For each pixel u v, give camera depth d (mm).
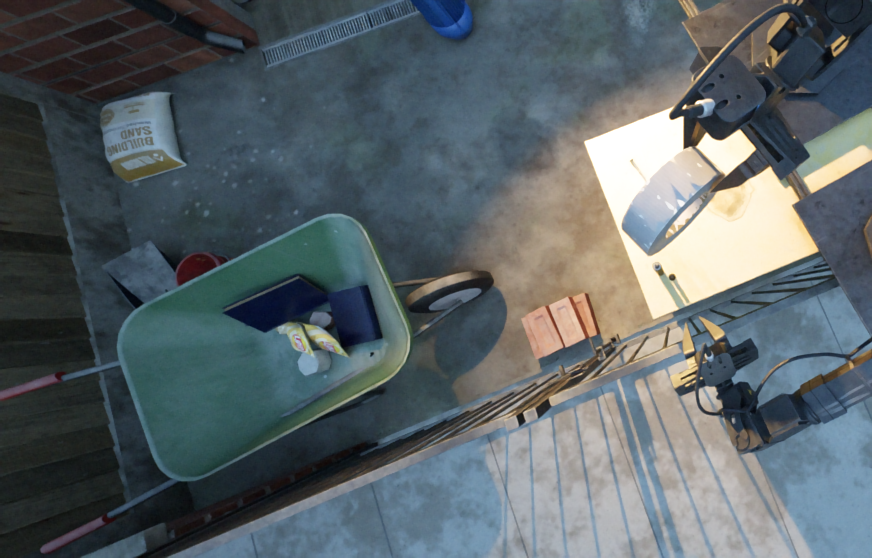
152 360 1051
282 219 1641
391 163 1671
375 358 1249
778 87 270
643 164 712
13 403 1217
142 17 1468
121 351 1018
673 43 1739
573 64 1726
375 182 1660
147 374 1033
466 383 1563
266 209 1646
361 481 738
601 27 1747
